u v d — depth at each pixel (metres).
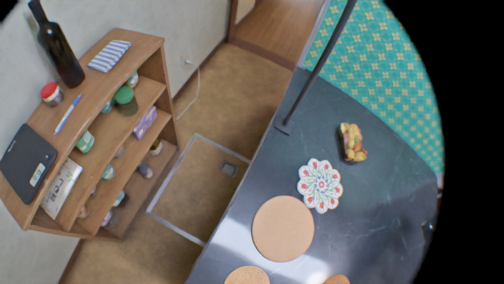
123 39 0.628
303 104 0.749
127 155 0.963
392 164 0.669
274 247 0.565
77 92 0.546
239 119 1.531
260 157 0.670
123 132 0.757
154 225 1.270
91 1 0.490
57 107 0.530
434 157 0.607
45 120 0.515
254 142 1.469
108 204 0.882
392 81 0.563
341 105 0.759
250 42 1.854
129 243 1.226
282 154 0.675
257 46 1.831
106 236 0.996
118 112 0.787
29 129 0.485
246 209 0.614
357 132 0.666
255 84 1.653
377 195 0.623
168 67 1.229
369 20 0.440
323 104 0.754
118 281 1.135
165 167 1.393
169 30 1.007
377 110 0.731
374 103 0.716
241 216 0.607
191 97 1.594
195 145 1.456
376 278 0.509
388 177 0.648
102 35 0.641
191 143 1.461
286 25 2.021
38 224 0.480
